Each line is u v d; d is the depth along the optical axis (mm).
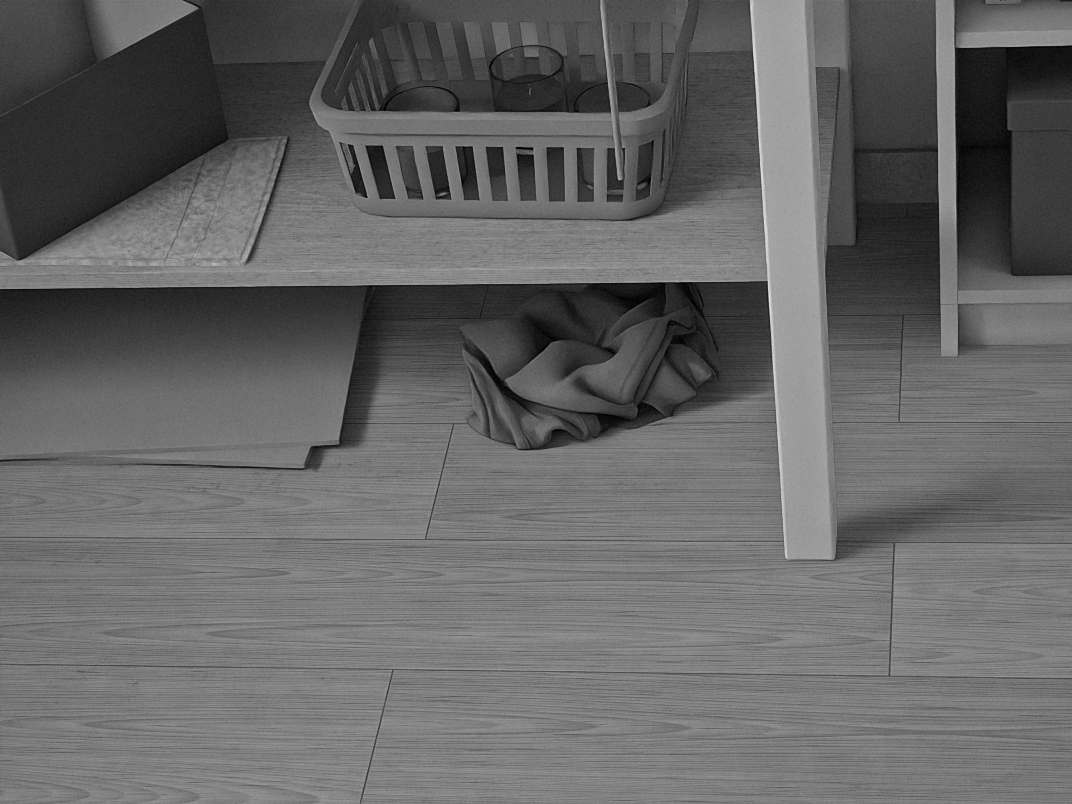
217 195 2878
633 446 2857
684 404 2905
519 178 2843
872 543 2694
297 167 2914
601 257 2718
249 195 2871
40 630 2719
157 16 2938
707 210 2766
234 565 2769
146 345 3061
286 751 2544
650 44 2903
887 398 2877
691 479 2803
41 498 2891
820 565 2676
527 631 2643
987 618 2590
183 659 2662
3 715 2624
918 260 3073
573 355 2909
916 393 2879
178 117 2898
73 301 3147
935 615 2601
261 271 2762
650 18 2885
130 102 2842
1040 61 2800
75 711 2618
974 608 2603
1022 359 2907
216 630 2692
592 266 2707
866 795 2423
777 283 2481
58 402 2991
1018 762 2436
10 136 2743
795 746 2481
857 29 3036
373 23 2924
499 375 2925
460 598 2692
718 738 2499
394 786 2493
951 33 2681
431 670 2613
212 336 3062
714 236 2727
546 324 2976
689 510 2764
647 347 2872
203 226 2832
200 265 2780
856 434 2834
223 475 2890
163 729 2585
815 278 2472
